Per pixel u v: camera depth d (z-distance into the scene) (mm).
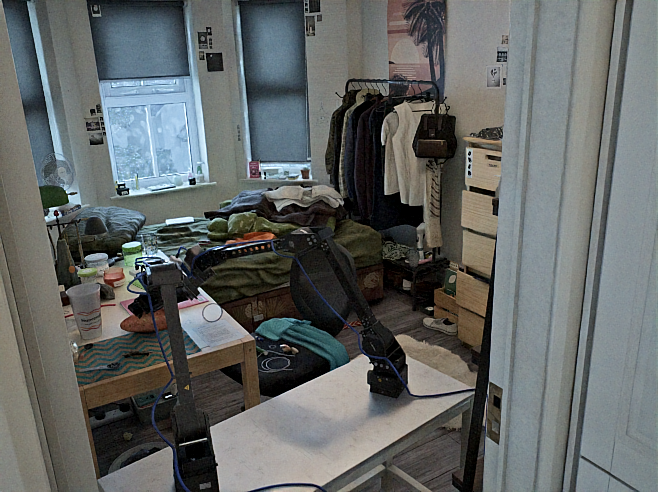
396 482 2360
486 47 3457
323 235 1734
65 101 4042
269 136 4939
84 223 3566
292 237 1768
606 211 926
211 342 1968
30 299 659
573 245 933
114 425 2799
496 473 1165
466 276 3199
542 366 1005
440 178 3746
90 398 1733
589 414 1013
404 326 3701
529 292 998
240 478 1418
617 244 904
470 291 3194
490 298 1283
